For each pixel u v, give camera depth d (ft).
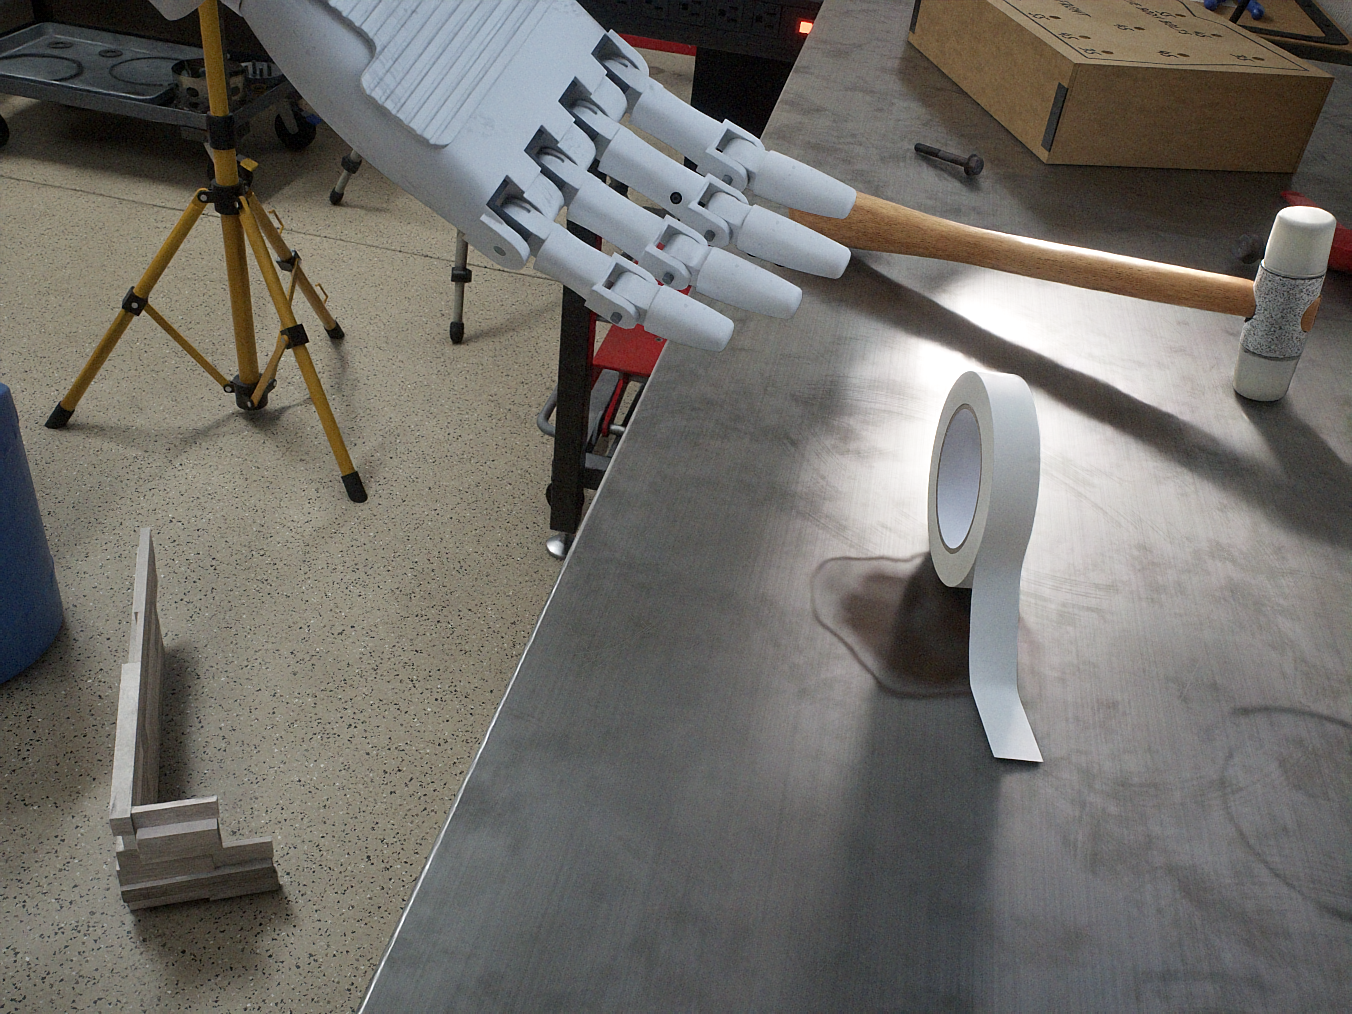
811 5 4.337
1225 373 1.968
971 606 1.318
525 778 1.145
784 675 1.294
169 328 6.524
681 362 1.812
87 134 9.879
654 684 1.263
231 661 5.335
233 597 5.665
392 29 1.077
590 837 1.098
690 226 1.226
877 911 1.066
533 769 1.155
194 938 4.252
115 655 5.293
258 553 5.934
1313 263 1.754
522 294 8.415
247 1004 4.078
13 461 4.776
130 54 9.884
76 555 5.786
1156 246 2.375
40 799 4.651
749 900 1.062
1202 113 2.686
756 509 1.531
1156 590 1.482
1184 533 1.587
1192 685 1.349
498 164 1.123
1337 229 2.418
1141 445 1.757
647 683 1.263
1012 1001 1.009
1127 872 1.129
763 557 1.454
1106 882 1.118
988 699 1.289
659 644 1.313
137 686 4.486
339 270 8.419
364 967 4.230
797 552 1.469
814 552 1.472
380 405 7.104
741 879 1.078
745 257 2.135
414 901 1.026
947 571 1.412
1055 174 2.648
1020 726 1.263
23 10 12.255
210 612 5.569
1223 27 2.969
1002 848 1.137
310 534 6.091
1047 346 1.979
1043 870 1.121
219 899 4.385
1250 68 2.677
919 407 1.778
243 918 4.334
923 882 1.096
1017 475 1.281
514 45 1.128
